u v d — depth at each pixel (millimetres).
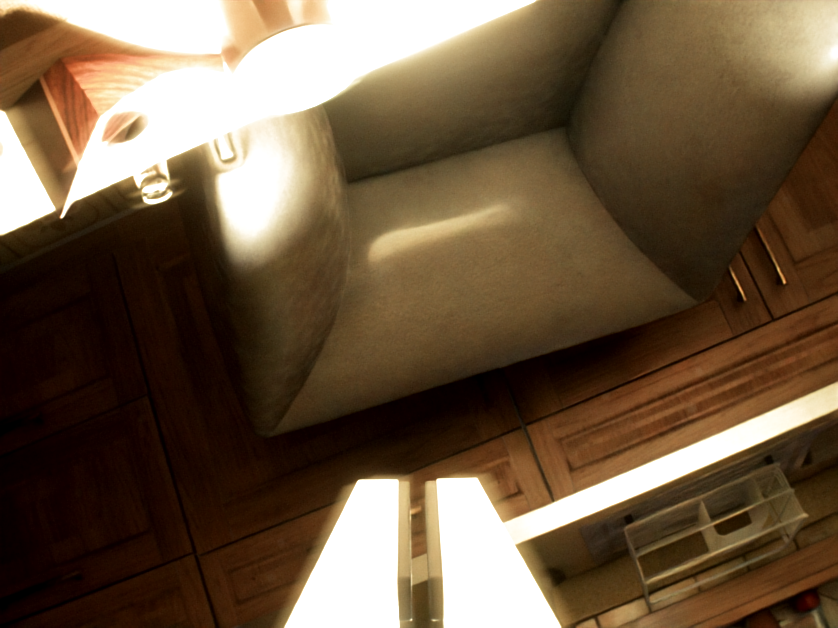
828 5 1133
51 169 727
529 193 1562
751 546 2335
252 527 1977
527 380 1963
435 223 1528
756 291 1931
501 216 1544
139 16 717
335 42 698
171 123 793
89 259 2290
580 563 2271
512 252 1548
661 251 1579
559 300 1590
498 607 154
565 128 1638
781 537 2352
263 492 1993
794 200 1970
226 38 652
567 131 1608
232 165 970
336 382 1547
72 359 2153
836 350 1878
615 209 1569
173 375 2098
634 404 1914
